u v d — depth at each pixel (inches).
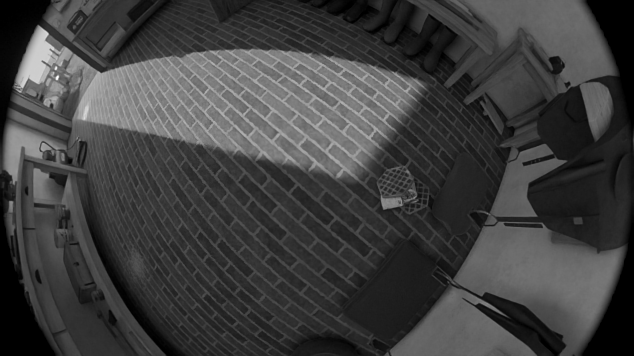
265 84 39.06
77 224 23.80
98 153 37.45
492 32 22.44
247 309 31.31
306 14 43.37
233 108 38.19
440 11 22.77
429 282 29.86
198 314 30.61
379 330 28.37
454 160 36.07
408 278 30.25
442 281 22.11
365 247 33.48
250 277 32.54
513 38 20.10
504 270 20.33
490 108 36.18
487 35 21.99
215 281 32.22
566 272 7.45
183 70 40.84
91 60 34.44
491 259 25.14
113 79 43.15
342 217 34.43
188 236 33.71
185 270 32.41
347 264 32.99
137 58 43.90
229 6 40.77
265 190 35.29
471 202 32.50
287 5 44.46
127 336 18.10
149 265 32.18
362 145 36.59
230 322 30.60
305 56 40.31
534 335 2.87
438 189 35.08
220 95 38.86
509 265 19.88
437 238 33.43
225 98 38.68
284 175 35.73
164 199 34.98
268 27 42.54
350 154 36.31
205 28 43.85
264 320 30.93
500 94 35.17
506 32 20.63
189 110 38.46
